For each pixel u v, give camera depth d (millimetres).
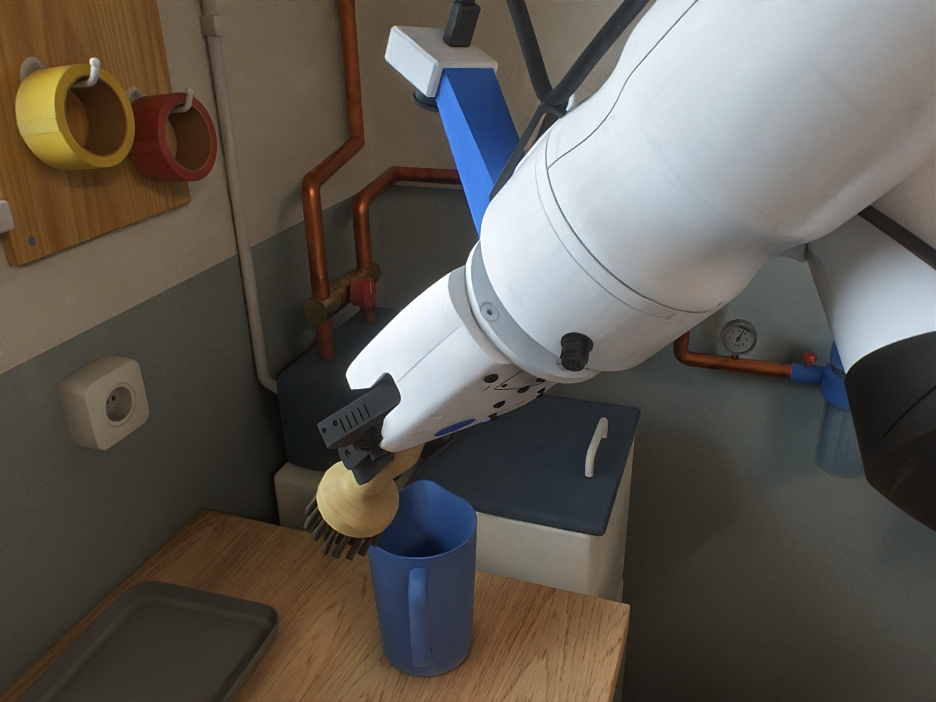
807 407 1384
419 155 1435
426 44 330
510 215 272
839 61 180
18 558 811
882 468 230
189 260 1007
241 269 1104
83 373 847
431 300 311
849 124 189
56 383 829
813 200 208
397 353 329
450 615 784
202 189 1013
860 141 192
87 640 849
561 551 1041
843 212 217
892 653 1528
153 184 903
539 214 257
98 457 900
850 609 1520
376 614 899
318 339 1142
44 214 767
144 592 921
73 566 884
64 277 822
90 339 866
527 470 1124
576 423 1242
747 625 1615
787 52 185
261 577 959
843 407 1217
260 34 1089
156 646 857
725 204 214
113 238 879
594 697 790
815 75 184
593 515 1026
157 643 861
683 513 1557
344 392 1080
